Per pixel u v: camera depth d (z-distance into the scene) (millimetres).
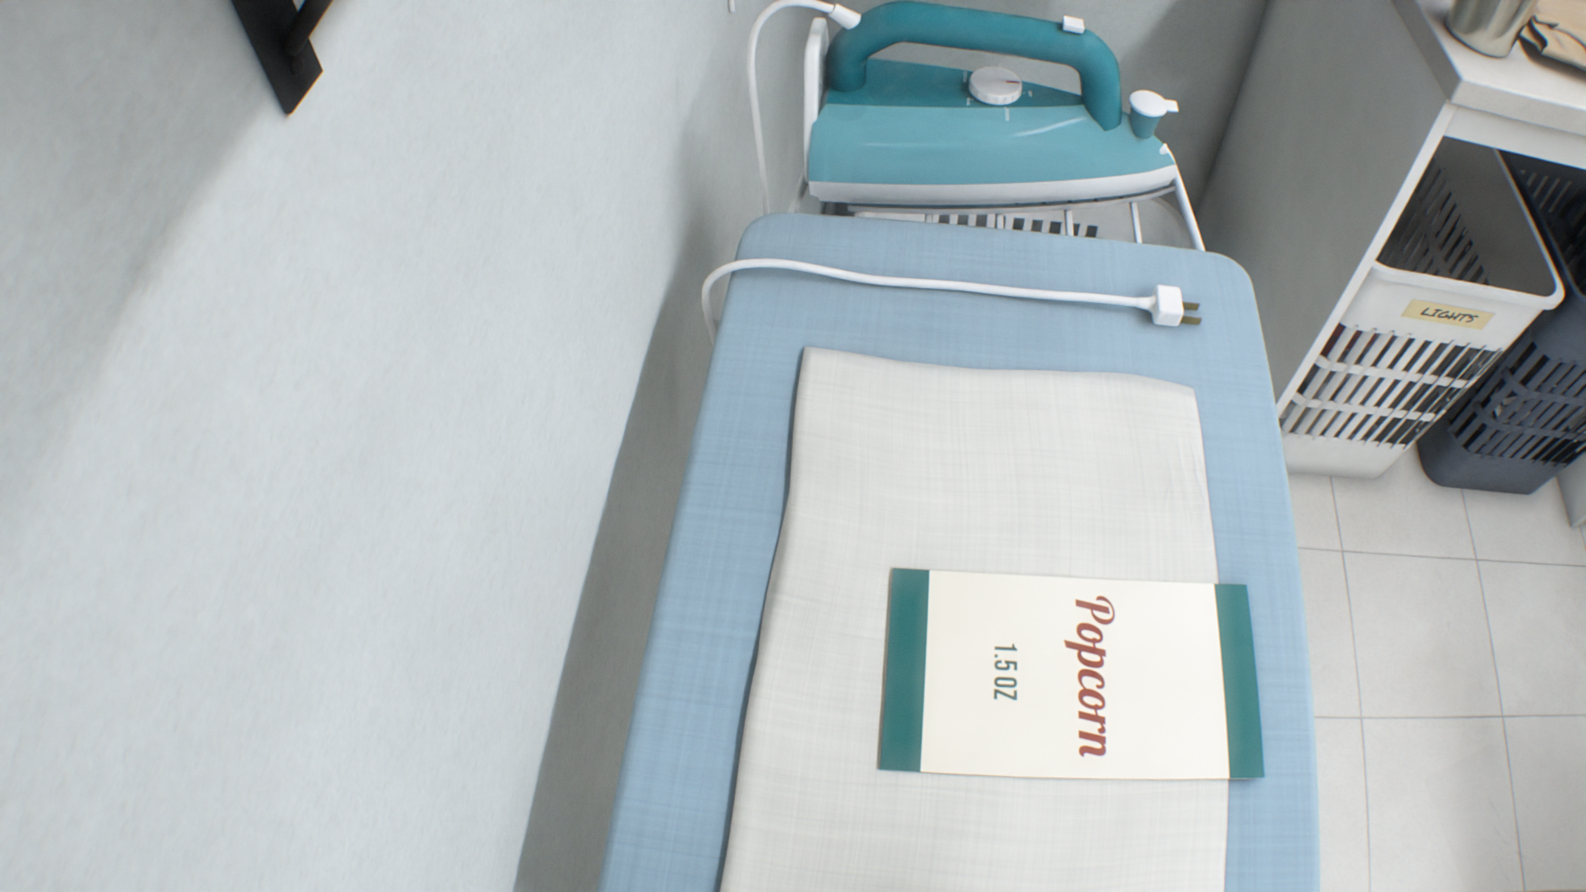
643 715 458
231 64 211
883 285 608
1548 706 1264
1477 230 1260
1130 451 529
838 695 458
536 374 470
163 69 185
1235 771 423
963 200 658
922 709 451
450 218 358
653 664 473
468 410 395
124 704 191
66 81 156
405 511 346
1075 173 641
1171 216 1516
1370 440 1415
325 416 285
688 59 692
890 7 576
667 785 439
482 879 429
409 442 345
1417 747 1256
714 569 502
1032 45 574
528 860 494
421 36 311
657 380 709
